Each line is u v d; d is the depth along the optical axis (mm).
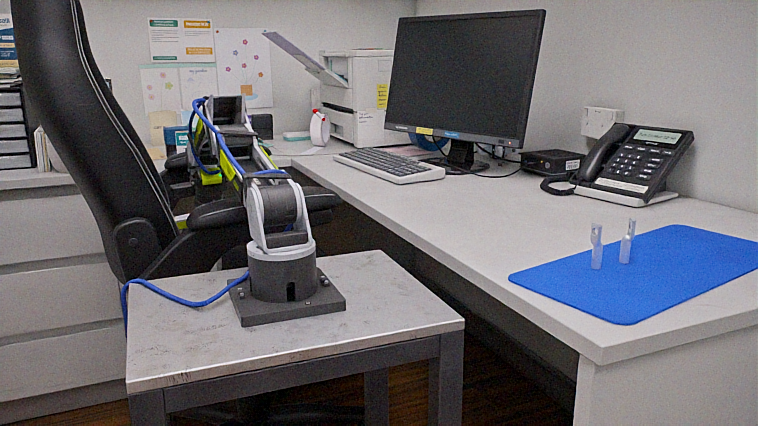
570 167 1522
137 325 782
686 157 1330
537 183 1469
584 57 1584
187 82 2138
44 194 1614
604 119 1497
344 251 2552
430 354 793
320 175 1574
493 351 2148
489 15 1514
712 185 1279
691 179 1325
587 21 1559
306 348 722
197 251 1079
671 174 1372
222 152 968
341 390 1912
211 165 1321
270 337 748
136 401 659
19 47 1051
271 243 802
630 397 732
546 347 1876
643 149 1310
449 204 1276
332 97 2123
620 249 912
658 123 1389
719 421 819
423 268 2624
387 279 934
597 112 1516
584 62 1586
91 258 1701
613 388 715
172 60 2099
